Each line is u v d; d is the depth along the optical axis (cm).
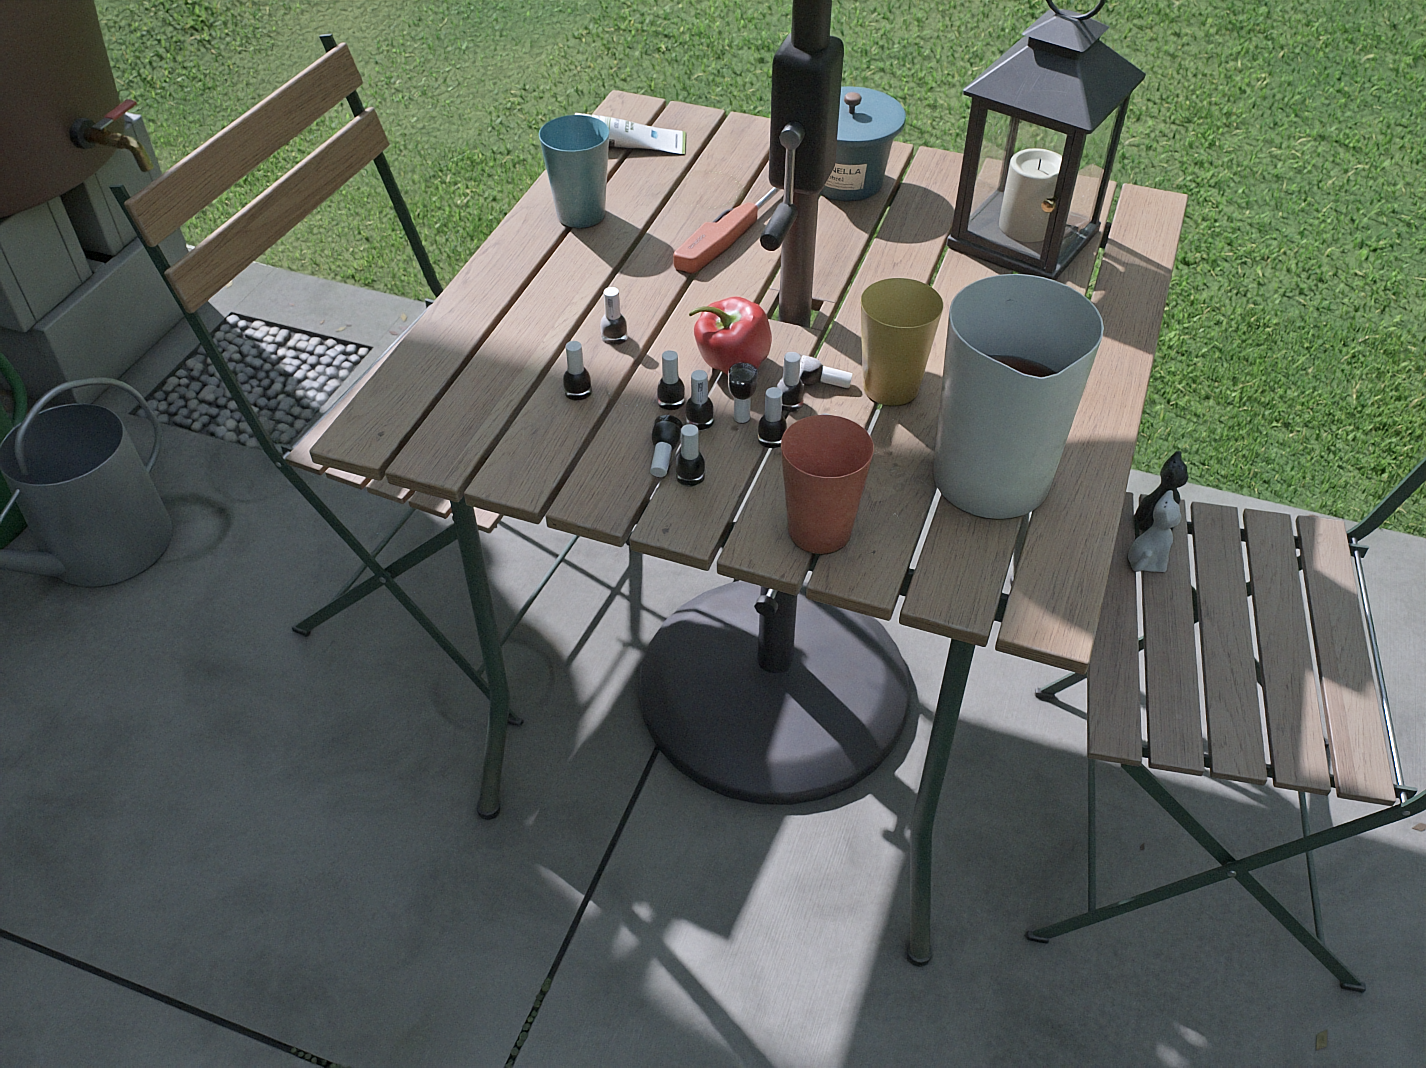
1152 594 157.3
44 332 234.7
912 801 189.3
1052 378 110.5
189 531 227.2
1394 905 177.7
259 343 264.8
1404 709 199.9
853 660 199.3
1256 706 145.9
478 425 136.2
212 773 193.2
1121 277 153.4
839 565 122.5
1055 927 171.1
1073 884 180.1
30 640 210.7
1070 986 170.2
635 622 212.6
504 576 219.6
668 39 352.3
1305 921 176.2
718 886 180.2
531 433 135.3
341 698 202.5
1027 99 139.7
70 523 207.7
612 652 208.4
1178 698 146.7
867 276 153.8
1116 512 127.0
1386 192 300.3
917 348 131.3
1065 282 152.8
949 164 170.6
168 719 199.9
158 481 235.8
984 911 177.5
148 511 217.5
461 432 135.5
